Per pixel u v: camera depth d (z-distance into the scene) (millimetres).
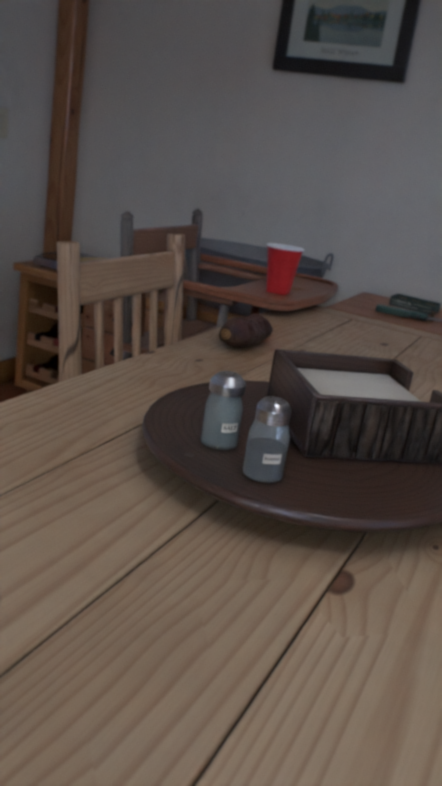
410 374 958
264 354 1362
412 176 2417
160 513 731
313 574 664
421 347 1606
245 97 2622
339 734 480
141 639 544
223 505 767
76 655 517
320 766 452
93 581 605
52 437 869
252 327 1361
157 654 531
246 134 2655
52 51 2838
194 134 2752
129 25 2767
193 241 2177
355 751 468
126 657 523
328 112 2495
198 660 531
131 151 2900
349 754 465
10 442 839
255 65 2575
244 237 2760
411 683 539
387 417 828
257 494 720
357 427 820
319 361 980
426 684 540
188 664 525
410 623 612
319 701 508
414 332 1748
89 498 740
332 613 610
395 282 2532
